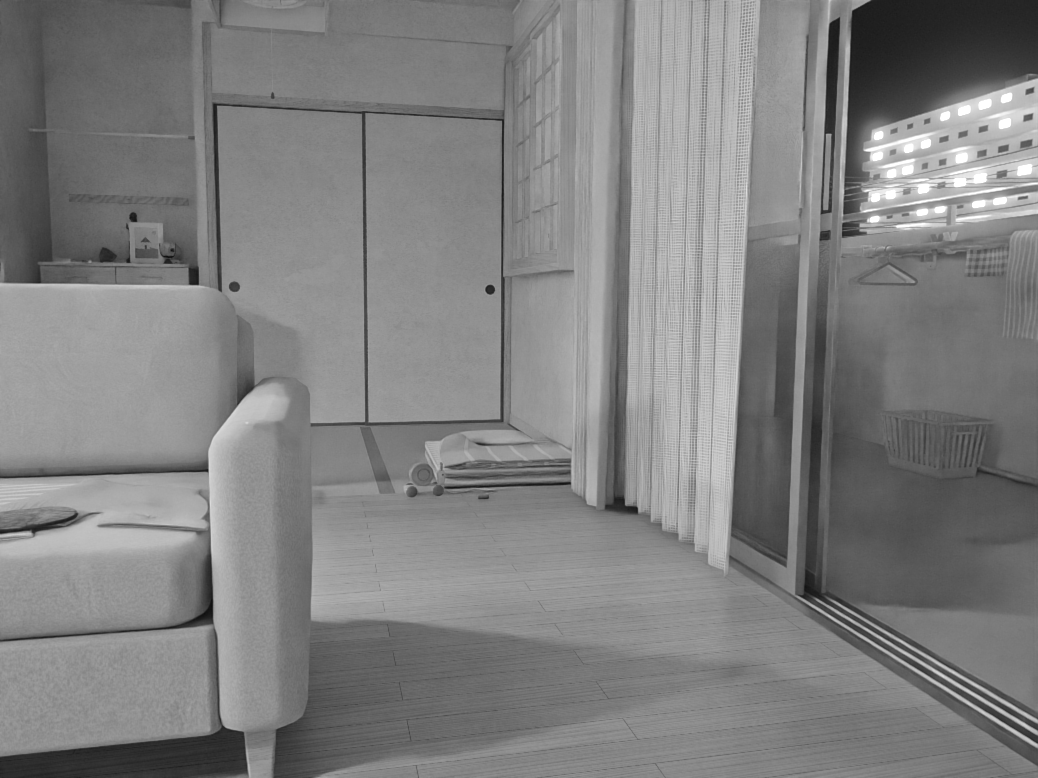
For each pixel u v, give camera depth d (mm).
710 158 2334
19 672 1146
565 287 3940
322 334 4868
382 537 2639
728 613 2017
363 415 4967
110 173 4902
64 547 1170
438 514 2929
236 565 1183
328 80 4709
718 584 2224
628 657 1762
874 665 1733
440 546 2547
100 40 4822
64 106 4814
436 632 1887
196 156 4581
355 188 4829
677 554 2486
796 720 1501
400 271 4905
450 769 1335
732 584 2225
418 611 2013
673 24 2570
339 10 4673
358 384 4943
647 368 2788
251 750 1262
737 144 2168
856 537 2682
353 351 4918
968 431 3688
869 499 3206
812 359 2055
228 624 1193
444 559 2420
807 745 1417
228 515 1176
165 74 4916
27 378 1573
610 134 2834
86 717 1171
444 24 4807
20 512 1255
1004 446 3659
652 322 2768
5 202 4162
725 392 2306
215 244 4649
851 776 1325
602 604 2070
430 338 4983
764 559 2251
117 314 1642
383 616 1980
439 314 4981
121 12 4832
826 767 1350
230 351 1705
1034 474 3506
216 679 1211
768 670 1705
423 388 5003
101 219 4915
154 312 1660
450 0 4747
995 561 2443
